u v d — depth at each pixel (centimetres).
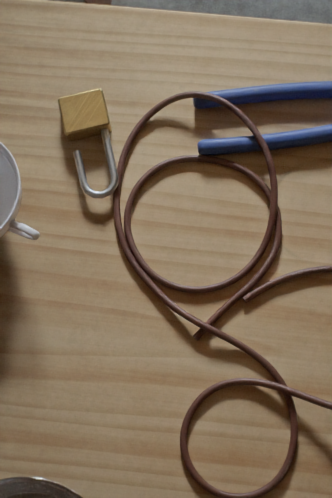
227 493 69.2
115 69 79.6
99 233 75.8
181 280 74.3
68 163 77.6
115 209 75.6
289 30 79.6
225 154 76.9
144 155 77.4
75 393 72.4
